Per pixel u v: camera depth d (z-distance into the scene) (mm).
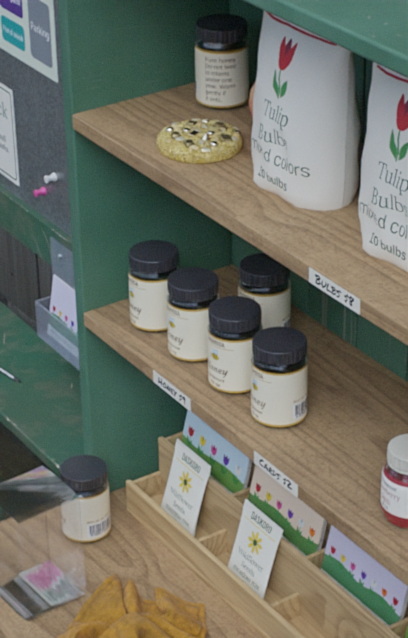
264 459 1981
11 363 2997
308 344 2201
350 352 2181
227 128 2047
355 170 1890
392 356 2131
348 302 1741
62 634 2120
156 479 2409
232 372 2077
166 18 2167
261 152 1932
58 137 2724
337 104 1832
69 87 2130
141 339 2219
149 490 2410
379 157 1747
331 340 2208
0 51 2814
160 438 2383
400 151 1721
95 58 2131
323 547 2197
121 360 2356
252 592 2166
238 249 2372
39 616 2212
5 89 2839
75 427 2817
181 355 2159
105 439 2398
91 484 2296
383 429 2026
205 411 2071
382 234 1767
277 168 1904
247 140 2065
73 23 2093
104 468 2314
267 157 1911
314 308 2251
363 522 1868
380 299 1718
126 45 2149
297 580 2165
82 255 2245
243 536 2224
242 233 1879
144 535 2358
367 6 1634
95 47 2125
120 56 2151
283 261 1825
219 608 2219
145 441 2442
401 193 1727
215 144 2008
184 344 2149
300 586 2163
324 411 2063
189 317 2128
